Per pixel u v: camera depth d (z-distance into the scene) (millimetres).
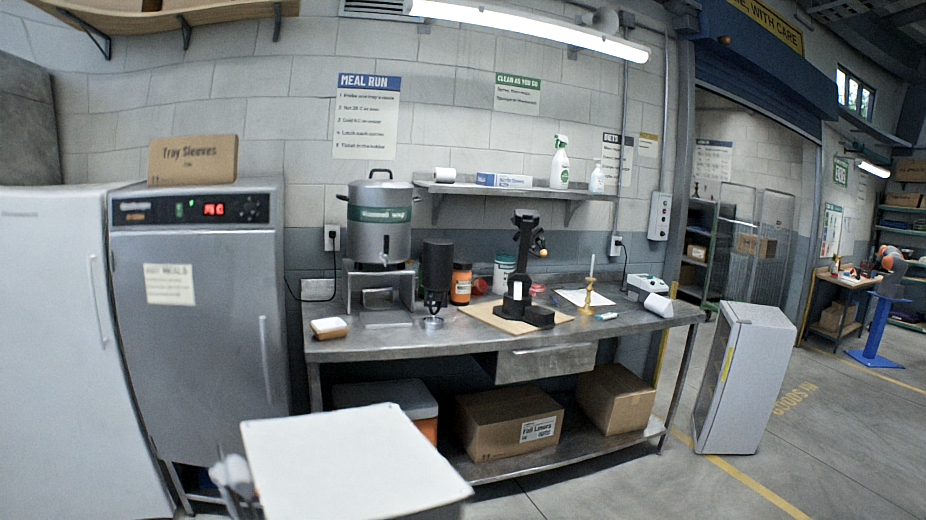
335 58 1926
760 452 2162
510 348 1733
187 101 1695
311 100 1931
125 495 1197
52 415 1056
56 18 1332
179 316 1217
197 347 1257
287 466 878
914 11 3535
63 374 1048
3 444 1027
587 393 2468
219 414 1319
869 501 1599
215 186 1268
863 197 4444
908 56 4075
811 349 3777
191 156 1292
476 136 2251
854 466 1833
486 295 2267
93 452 1127
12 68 1203
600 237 2645
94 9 1169
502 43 2195
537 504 1953
